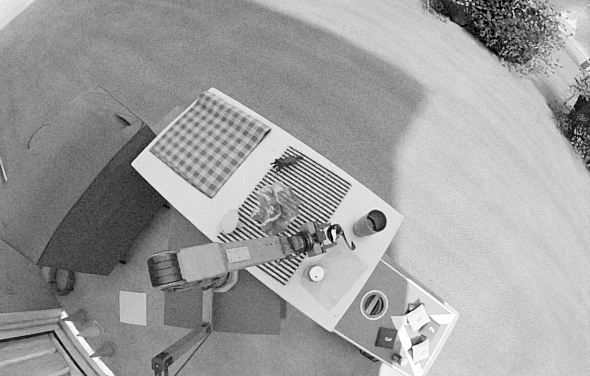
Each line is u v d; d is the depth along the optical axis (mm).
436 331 1338
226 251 488
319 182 980
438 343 1337
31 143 1849
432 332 1331
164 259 395
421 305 1363
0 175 1619
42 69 2247
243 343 1433
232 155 991
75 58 2283
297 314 1511
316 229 734
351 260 899
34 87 2128
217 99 1046
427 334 1329
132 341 1364
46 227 747
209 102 1038
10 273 1063
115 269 1503
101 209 996
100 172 875
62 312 1349
